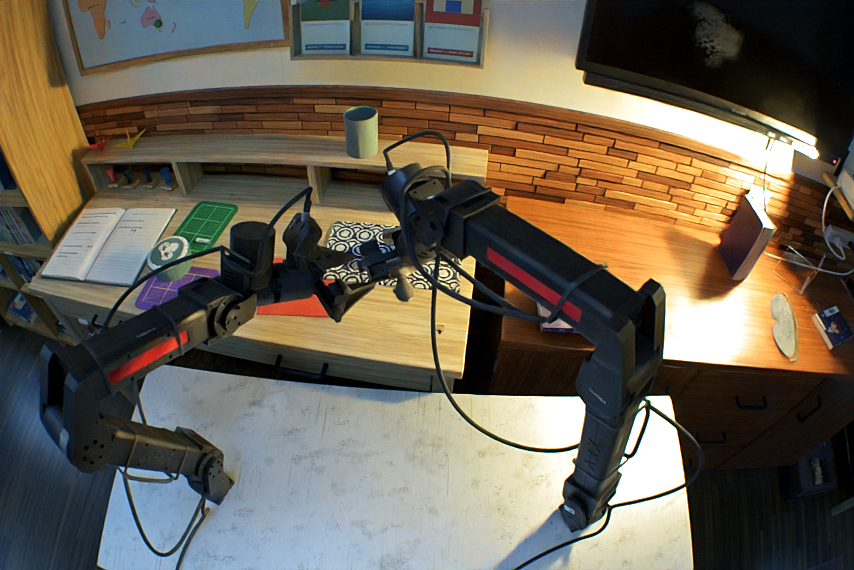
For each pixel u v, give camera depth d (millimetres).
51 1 703
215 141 1021
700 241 1016
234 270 532
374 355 805
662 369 828
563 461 731
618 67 726
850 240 886
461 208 487
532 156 992
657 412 463
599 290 402
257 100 965
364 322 850
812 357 789
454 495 694
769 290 919
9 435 1275
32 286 876
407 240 498
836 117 630
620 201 1039
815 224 926
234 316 542
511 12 750
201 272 913
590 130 912
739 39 602
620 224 1036
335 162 953
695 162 907
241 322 560
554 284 421
